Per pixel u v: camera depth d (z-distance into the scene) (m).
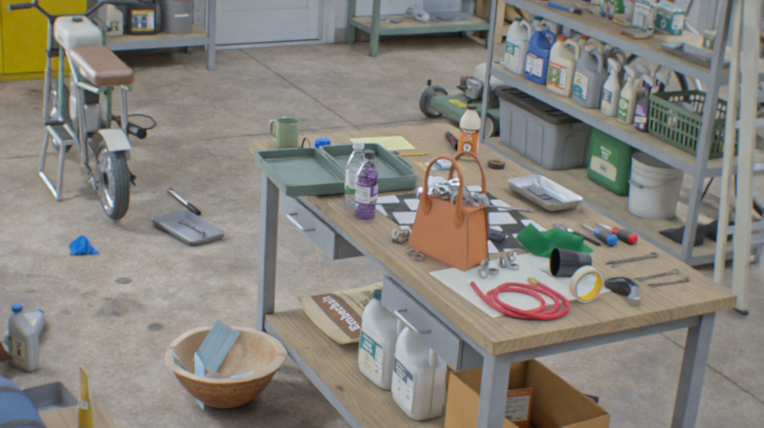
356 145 3.752
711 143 5.591
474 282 3.332
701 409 4.540
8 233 5.631
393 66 8.820
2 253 5.423
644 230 5.930
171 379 4.501
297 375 4.590
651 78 5.866
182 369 4.190
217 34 9.026
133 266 5.388
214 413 4.302
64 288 5.140
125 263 5.412
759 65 5.575
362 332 4.114
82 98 5.685
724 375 4.799
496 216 3.824
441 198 3.447
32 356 4.458
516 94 6.910
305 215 4.066
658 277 3.472
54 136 6.051
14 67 7.855
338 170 3.991
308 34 9.362
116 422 4.203
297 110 7.682
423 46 9.432
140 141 6.945
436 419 3.916
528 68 6.688
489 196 3.984
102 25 6.683
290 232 5.859
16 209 5.903
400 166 4.094
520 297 3.289
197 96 7.826
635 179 6.070
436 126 4.649
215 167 6.626
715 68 5.315
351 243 3.805
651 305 3.295
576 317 3.198
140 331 4.831
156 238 5.689
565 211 3.907
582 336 3.171
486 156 4.361
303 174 4.019
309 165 4.104
